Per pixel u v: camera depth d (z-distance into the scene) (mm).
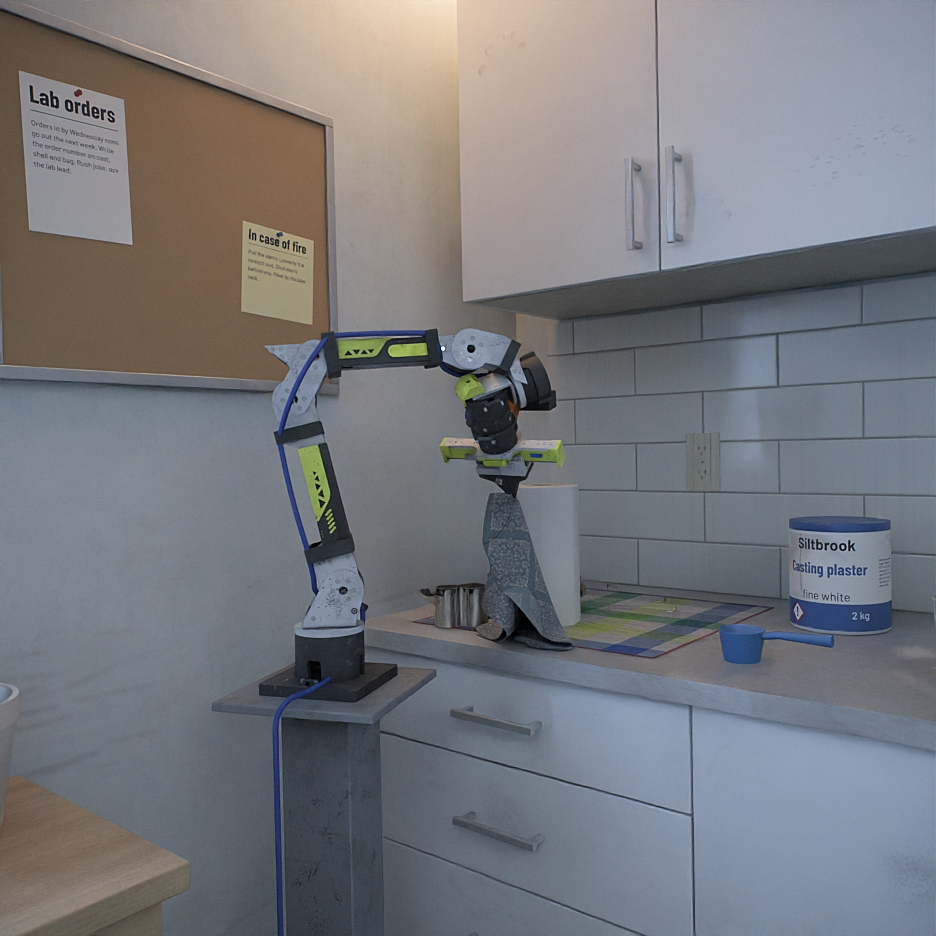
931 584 1468
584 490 1900
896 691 1021
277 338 1479
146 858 895
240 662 1434
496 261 1633
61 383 1207
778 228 1296
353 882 1135
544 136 1556
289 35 1516
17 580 1160
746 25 1318
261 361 1453
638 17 1432
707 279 1498
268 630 1478
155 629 1316
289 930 1162
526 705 1270
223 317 1396
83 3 1232
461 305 1875
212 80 1374
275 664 1489
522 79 1583
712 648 1254
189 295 1348
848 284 1558
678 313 1747
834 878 997
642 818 1154
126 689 1279
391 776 1453
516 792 1287
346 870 1133
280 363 1484
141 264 1286
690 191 1383
